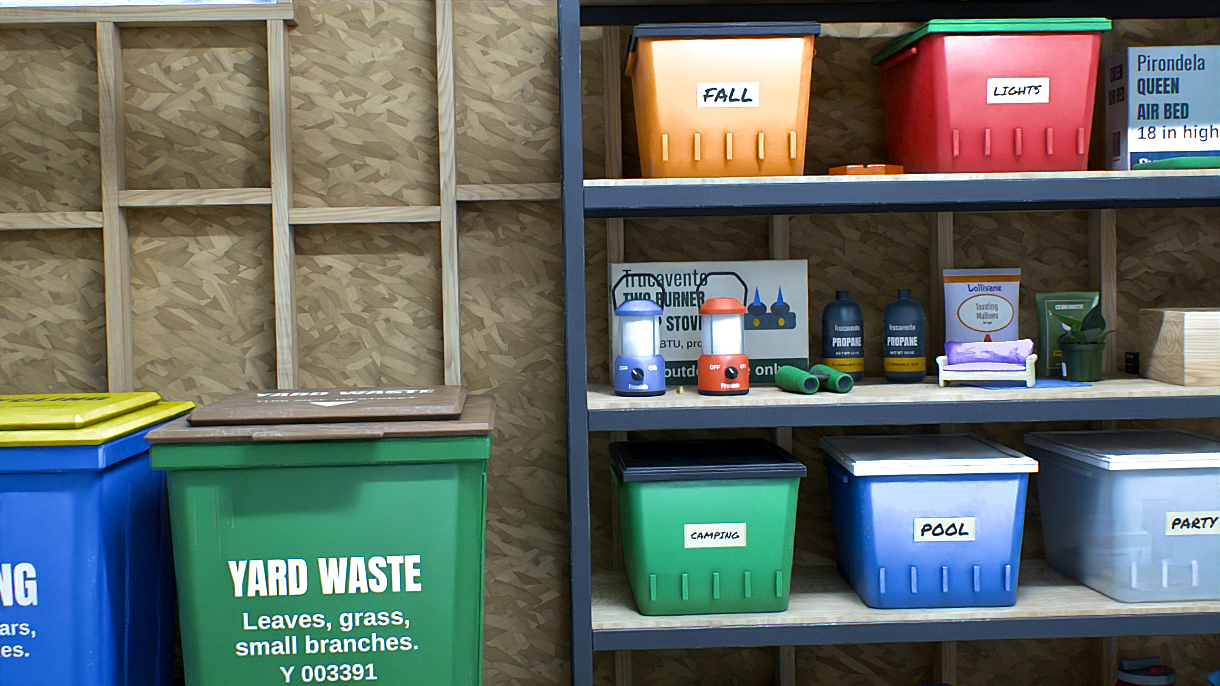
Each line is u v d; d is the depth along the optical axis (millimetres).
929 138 3283
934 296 3822
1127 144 3514
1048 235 3878
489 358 3839
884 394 3240
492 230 3824
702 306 3308
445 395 3186
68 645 2878
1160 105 3504
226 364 3815
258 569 2878
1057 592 3403
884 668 3913
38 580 2865
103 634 2925
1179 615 3239
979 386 3369
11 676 2881
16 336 3792
